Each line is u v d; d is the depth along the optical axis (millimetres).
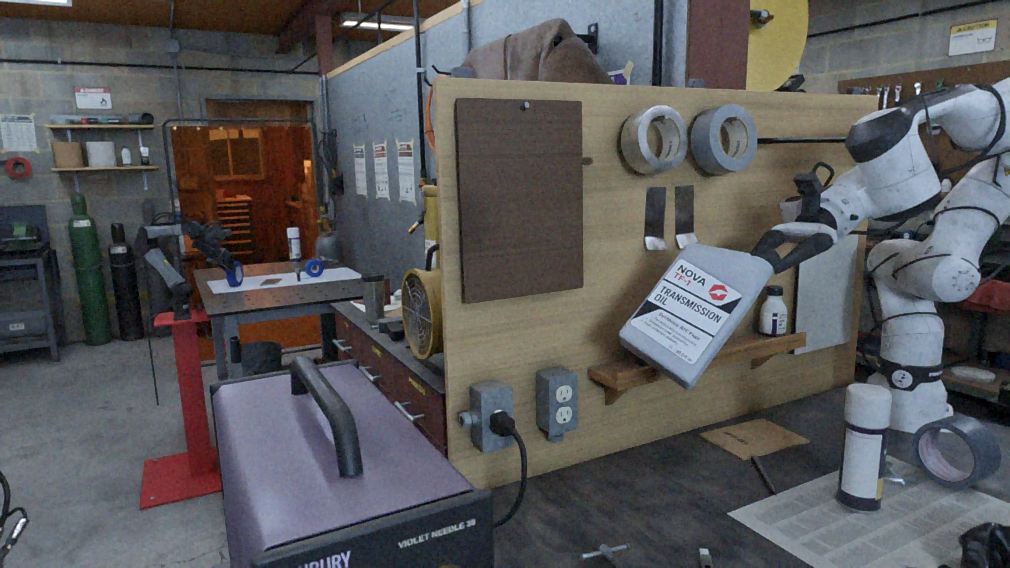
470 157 987
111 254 5306
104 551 2486
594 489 1123
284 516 510
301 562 467
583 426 1207
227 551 2469
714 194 1272
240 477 585
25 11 4740
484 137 993
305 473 579
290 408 733
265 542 476
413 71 2853
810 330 1459
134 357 4987
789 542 958
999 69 3626
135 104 5396
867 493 1021
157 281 5477
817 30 4603
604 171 1135
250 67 5768
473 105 976
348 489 549
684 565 910
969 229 1242
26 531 2634
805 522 1009
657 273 1234
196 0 4528
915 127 1026
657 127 1148
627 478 1158
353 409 726
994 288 3258
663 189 1206
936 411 1314
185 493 2886
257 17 5099
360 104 3630
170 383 4377
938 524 996
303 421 695
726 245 1311
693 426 1351
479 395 1040
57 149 4987
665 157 1132
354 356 2410
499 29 2126
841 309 1503
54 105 5135
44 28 5026
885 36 4187
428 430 1751
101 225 5419
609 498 1092
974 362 3802
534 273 1073
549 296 1122
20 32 4961
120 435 3551
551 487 1133
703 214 1266
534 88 1042
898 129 1005
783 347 1311
